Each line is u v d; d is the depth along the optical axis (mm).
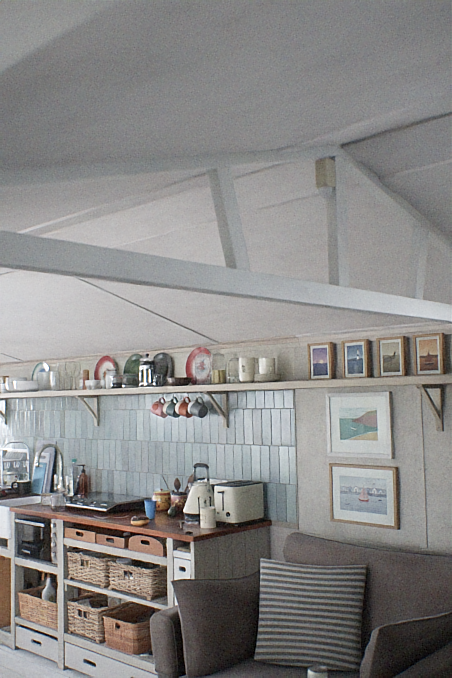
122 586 4039
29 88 830
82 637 4278
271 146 1829
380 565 3167
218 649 3017
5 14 576
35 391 5465
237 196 2537
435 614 2931
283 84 1108
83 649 4224
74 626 4318
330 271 2096
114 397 5036
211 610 3055
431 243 2560
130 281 1545
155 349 4719
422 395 3459
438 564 3024
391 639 2401
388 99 1476
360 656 3022
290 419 3985
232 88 1059
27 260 1350
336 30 864
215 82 998
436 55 1137
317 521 3842
